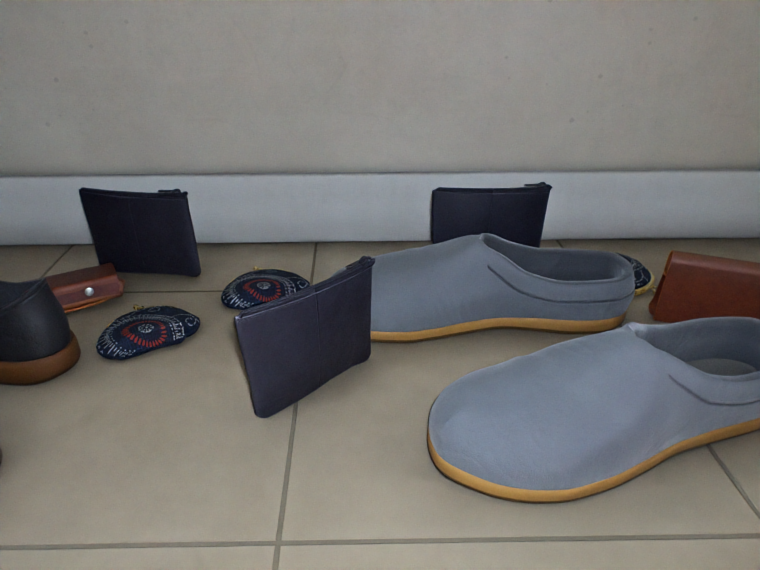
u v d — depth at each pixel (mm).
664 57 614
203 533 348
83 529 351
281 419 435
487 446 357
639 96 634
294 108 635
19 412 443
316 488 378
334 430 425
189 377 479
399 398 455
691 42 606
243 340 393
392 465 395
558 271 573
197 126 643
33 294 447
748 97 637
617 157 670
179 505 366
